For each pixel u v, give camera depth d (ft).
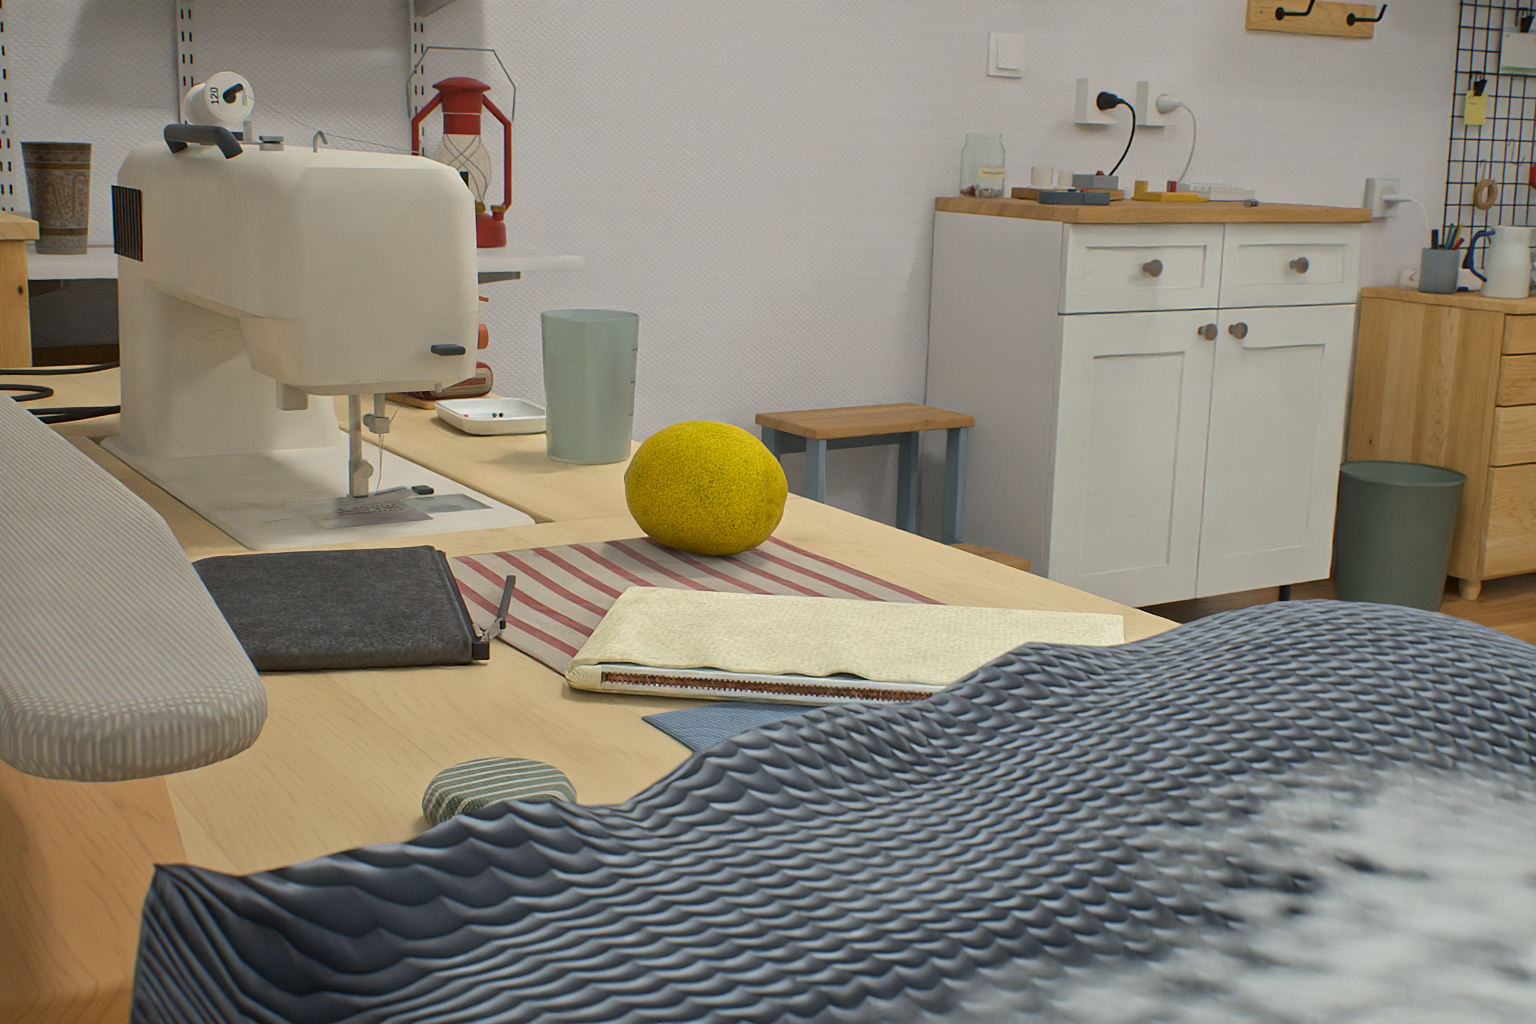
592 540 3.360
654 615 2.677
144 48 8.789
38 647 1.393
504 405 4.738
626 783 2.128
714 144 10.542
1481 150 14.134
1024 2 11.533
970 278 11.161
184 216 3.669
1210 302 11.072
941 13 11.212
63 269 7.479
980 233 11.043
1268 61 12.754
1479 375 12.843
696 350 10.737
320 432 4.217
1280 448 11.683
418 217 3.343
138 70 8.794
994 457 11.111
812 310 11.118
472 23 9.636
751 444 3.175
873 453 11.568
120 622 1.467
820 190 10.986
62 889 1.685
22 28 8.489
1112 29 11.955
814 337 11.163
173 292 3.829
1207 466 11.324
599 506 3.660
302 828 1.965
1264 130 12.859
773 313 10.973
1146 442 11.044
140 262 3.991
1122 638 2.660
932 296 11.499
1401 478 13.221
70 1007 1.491
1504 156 14.173
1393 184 13.530
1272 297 11.348
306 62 9.212
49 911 1.638
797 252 10.982
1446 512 12.534
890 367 11.512
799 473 11.294
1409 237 13.881
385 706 2.379
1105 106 11.818
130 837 1.810
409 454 4.162
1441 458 13.170
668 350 10.636
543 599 2.924
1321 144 13.188
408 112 9.039
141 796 1.918
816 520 3.590
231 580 2.797
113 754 1.257
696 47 10.363
